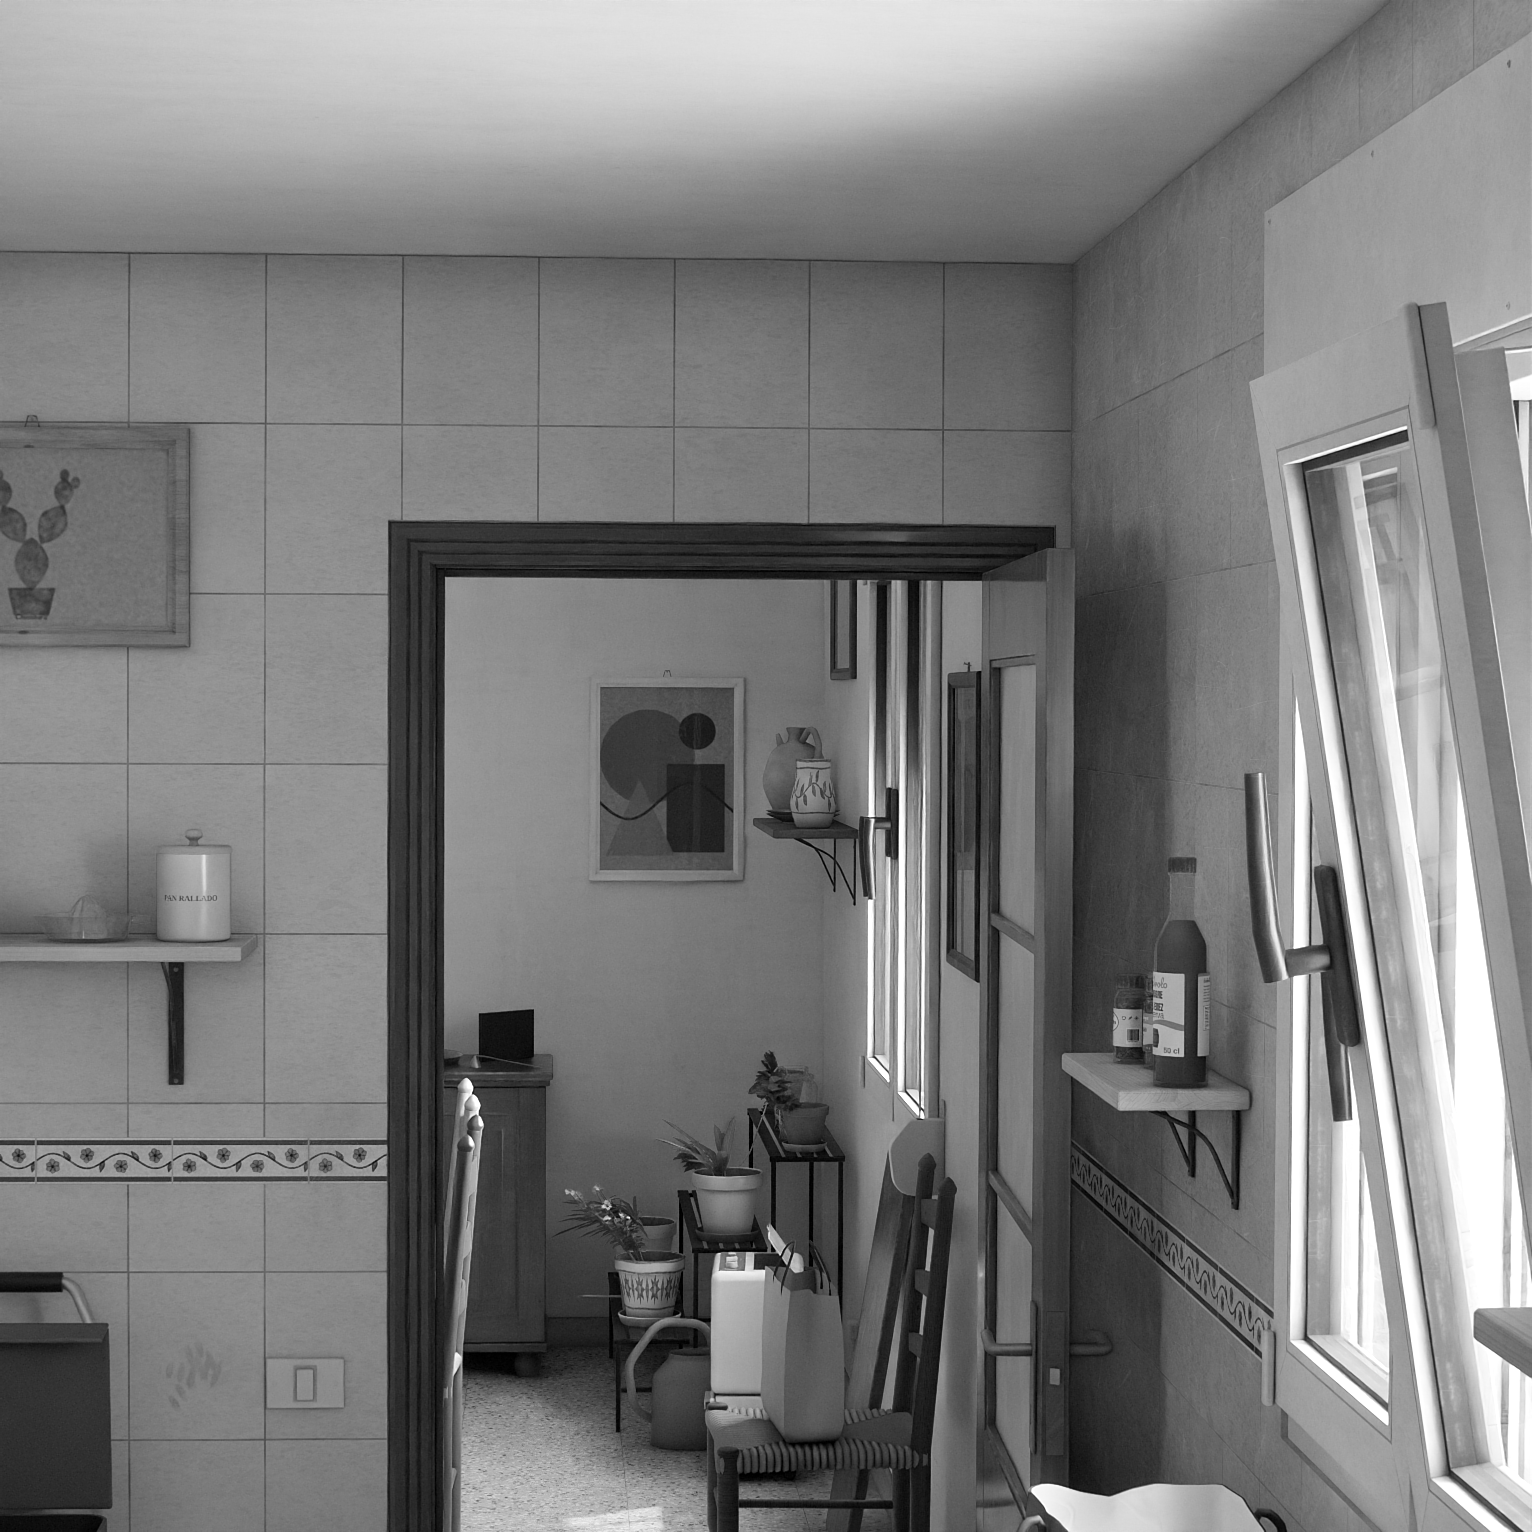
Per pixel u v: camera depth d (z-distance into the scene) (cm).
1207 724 391.6
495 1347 898.8
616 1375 835.2
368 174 412.8
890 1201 719.6
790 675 946.8
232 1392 489.3
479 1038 920.2
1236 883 374.7
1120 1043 391.9
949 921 638.7
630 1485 778.7
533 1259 899.2
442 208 441.5
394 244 476.8
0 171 410.3
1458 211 279.3
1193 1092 365.4
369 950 489.5
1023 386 494.5
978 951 597.1
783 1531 736.0
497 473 489.5
